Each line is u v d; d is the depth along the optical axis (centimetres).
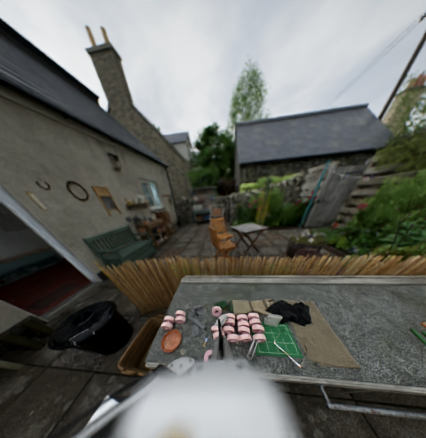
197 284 98.6
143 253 273.2
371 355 50.9
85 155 197.1
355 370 47.3
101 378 100.1
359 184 330.5
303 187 447.6
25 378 103.8
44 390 96.0
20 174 133.7
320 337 58.0
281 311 69.4
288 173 532.0
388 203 216.6
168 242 404.5
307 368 48.9
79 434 11.5
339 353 52.0
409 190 201.2
